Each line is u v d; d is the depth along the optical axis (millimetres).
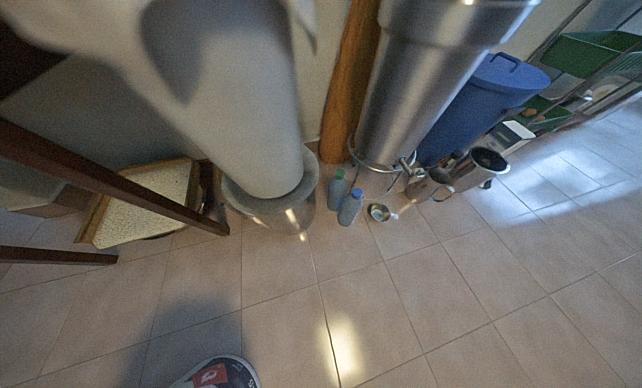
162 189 602
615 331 535
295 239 669
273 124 212
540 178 891
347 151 808
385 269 617
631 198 834
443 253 656
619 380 473
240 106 168
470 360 487
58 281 565
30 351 470
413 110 337
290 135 259
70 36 103
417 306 556
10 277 568
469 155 677
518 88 498
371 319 533
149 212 550
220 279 583
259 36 138
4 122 198
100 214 533
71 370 452
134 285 565
